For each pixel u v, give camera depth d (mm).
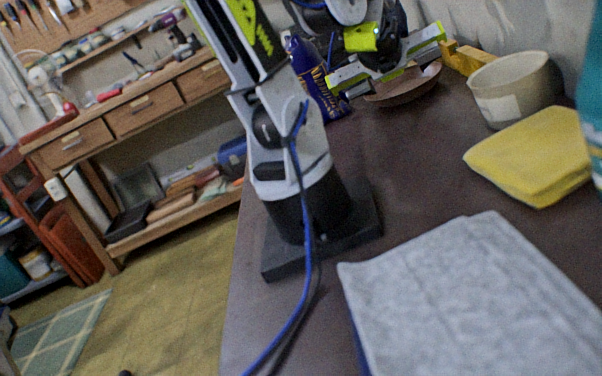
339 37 734
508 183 535
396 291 464
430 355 382
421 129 800
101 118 2790
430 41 788
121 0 3067
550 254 441
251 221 783
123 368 2192
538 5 656
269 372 463
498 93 643
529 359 339
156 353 2185
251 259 678
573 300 376
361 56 758
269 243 657
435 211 583
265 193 608
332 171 615
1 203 3319
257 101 633
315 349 471
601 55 368
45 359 2568
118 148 3395
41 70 2970
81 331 2669
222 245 2840
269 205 614
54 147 2829
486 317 389
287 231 621
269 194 602
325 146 623
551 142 561
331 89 826
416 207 608
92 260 3232
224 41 611
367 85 836
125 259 3300
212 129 3386
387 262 509
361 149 837
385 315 442
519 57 700
